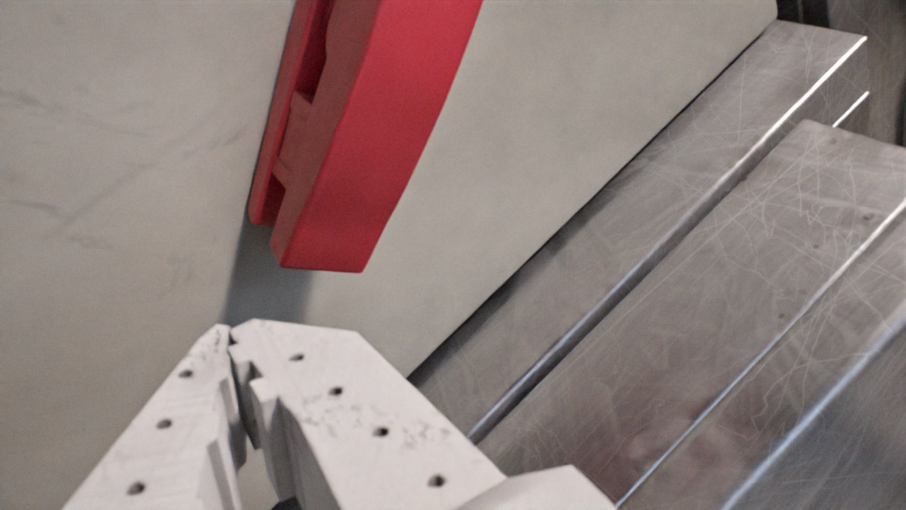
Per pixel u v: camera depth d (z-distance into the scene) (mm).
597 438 209
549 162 238
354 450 70
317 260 163
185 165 169
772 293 210
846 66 250
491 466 67
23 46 140
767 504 194
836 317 196
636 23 230
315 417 75
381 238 213
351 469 68
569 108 231
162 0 150
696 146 257
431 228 223
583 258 250
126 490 67
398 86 141
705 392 201
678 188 249
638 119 253
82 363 179
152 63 154
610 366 222
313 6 157
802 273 209
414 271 227
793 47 263
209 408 78
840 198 218
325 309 214
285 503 249
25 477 185
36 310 166
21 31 138
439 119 204
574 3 212
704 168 248
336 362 85
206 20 156
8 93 142
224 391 85
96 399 186
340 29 143
